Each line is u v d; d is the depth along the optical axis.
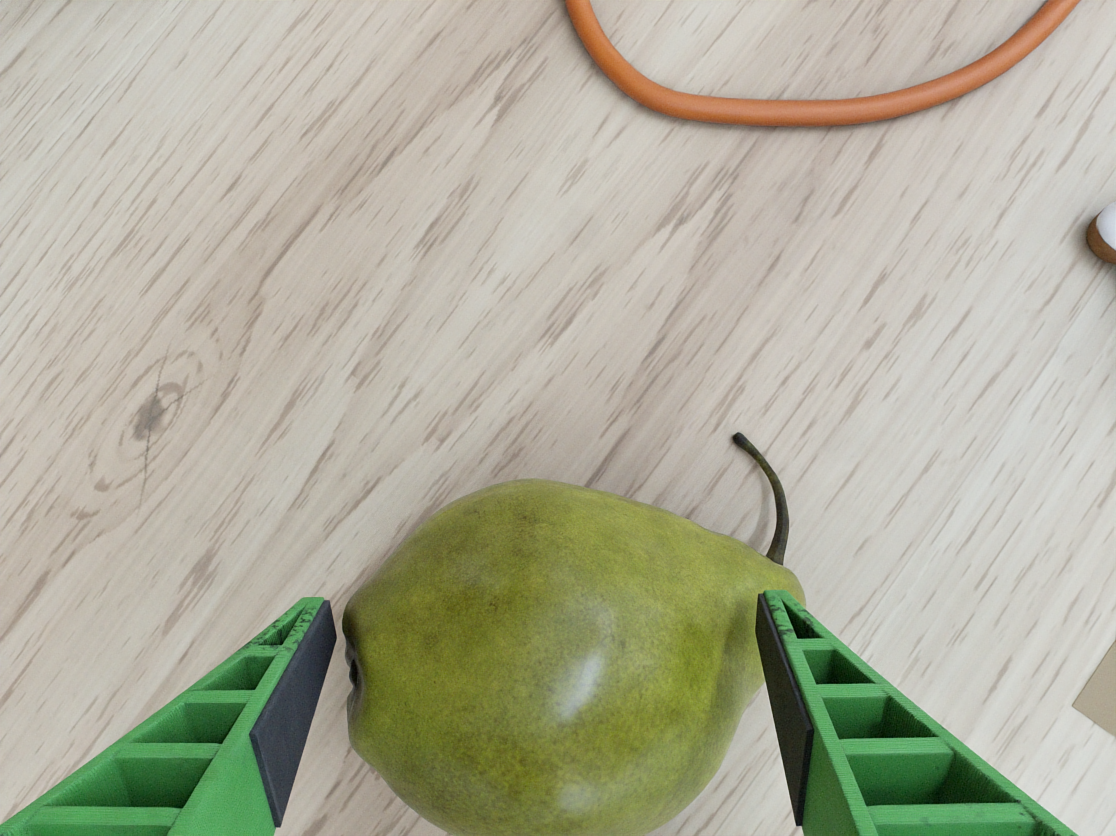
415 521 0.202
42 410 0.215
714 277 0.205
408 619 0.143
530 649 0.136
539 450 0.202
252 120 0.222
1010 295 0.198
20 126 0.228
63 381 0.215
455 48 0.220
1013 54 0.201
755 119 0.205
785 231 0.205
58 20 0.232
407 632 0.142
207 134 0.222
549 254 0.209
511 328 0.207
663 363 0.203
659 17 0.216
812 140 0.208
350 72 0.221
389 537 0.202
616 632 0.139
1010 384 0.195
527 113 0.215
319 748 0.196
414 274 0.211
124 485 0.210
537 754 0.132
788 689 0.128
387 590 0.148
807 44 0.212
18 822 0.104
